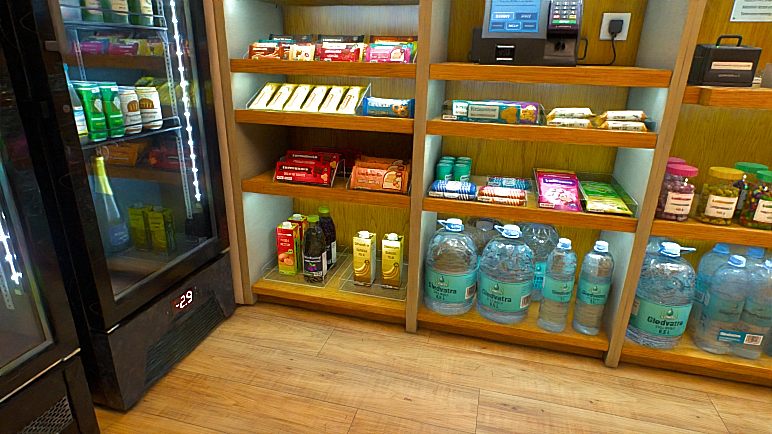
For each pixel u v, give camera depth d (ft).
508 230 4.839
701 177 5.117
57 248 3.537
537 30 4.133
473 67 4.150
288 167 5.164
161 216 5.277
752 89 3.603
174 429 3.918
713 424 4.095
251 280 5.699
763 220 4.059
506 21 4.217
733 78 3.716
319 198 5.026
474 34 4.750
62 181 3.280
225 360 4.800
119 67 4.751
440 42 4.764
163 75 4.646
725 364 4.459
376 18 5.460
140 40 4.581
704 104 3.659
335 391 4.396
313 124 4.749
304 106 4.863
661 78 3.792
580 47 5.000
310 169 5.100
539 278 5.344
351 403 4.250
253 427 3.957
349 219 6.477
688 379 4.663
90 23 3.571
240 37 4.908
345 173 5.548
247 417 4.063
